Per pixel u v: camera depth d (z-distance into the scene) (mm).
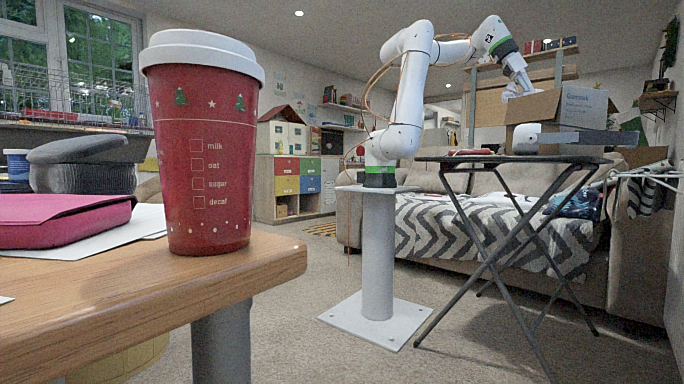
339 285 1732
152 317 162
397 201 2043
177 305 172
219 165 214
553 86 2195
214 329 239
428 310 1420
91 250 227
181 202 213
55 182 448
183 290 175
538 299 1576
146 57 199
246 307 253
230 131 216
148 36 2712
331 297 1576
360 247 2289
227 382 246
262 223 3485
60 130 1426
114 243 245
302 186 3568
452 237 1751
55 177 447
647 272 1177
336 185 2311
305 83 4092
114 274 184
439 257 1817
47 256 214
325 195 3863
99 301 148
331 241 2710
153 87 207
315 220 3700
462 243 1705
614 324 1334
